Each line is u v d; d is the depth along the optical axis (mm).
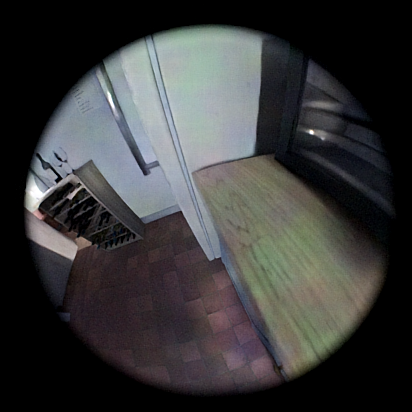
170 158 225
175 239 1137
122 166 772
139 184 963
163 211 1320
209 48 86
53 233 789
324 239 93
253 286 80
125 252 1070
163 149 204
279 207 135
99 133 510
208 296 740
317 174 124
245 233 117
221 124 206
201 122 191
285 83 153
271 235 110
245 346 456
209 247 676
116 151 666
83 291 711
